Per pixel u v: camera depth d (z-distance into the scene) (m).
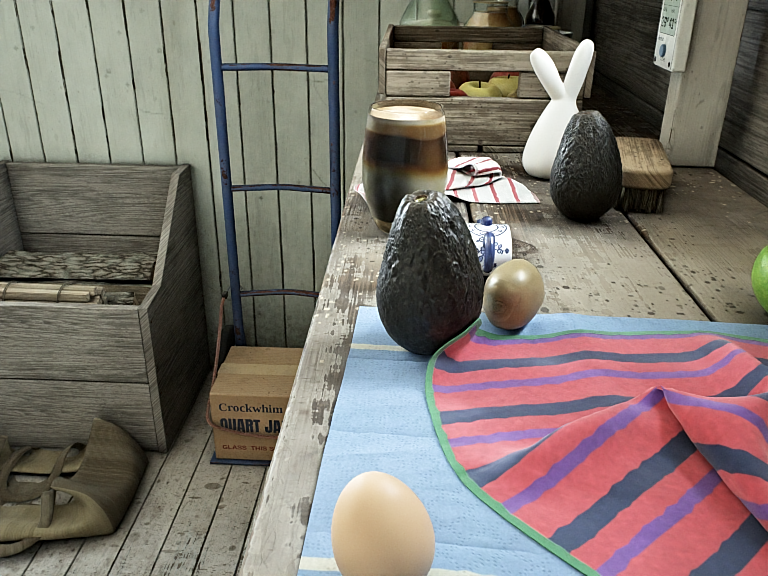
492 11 1.349
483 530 0.329
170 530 1.535
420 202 0.432
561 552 0.316
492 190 0.810
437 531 0.329
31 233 1.974
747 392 0.417
